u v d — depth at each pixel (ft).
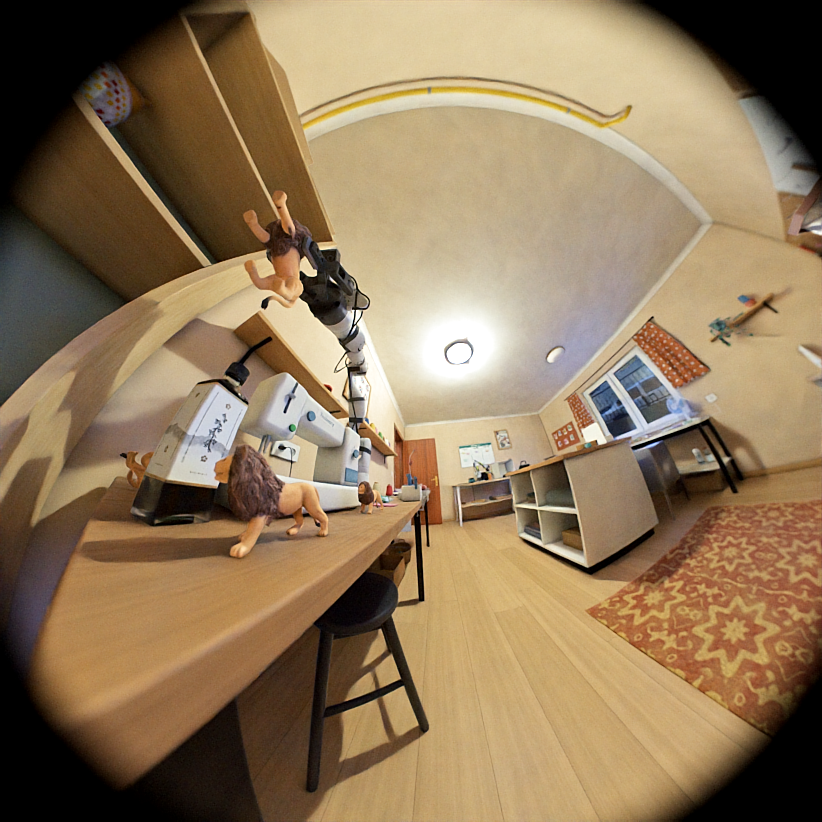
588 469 2.183
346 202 1.485
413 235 2.385
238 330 0.941
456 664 0.655
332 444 1.361
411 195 1.518
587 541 1.547
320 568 0.219
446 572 2.996
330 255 0.514
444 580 2.626
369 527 0.652
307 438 1.193
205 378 0.719
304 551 0.279
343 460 1.389
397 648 0.566
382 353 6.351
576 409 7.440
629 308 2.576
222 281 0.391
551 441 10.578
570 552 1.920
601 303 2.960
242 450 0.239
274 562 0.188
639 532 1.177
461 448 11.891
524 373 7.566
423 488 3.227
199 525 0.183
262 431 0.640
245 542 0.183
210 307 0.594
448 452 11.927
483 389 9.109
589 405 6.585
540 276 2.939
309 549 0.299
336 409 2.751
